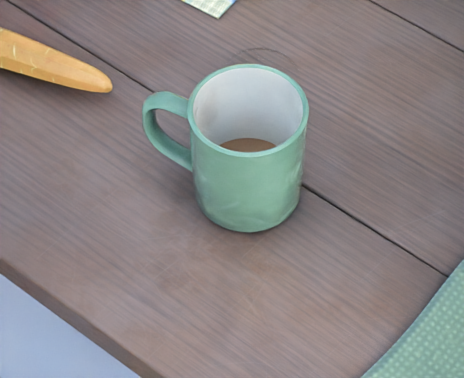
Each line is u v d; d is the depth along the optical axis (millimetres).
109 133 1007
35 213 964
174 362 891
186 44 1060
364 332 904
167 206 967
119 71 1047
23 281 943
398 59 1049
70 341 1233
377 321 909
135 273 933
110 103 1025
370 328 905
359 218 960
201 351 896
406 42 1059
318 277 930
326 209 964
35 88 1034
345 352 895
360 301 918
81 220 960
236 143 977
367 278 929
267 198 918
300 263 937
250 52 1055
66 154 996
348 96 1027
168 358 893
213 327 907
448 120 1012
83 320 915
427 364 885
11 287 1268
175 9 1083
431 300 914
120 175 984
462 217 959
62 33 1070
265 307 916
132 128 1010
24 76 1042
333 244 946
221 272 933
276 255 941
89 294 923
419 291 922
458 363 886
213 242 948
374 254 941
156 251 944
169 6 1085
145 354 895
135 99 1027
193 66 1047
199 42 1061
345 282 927
